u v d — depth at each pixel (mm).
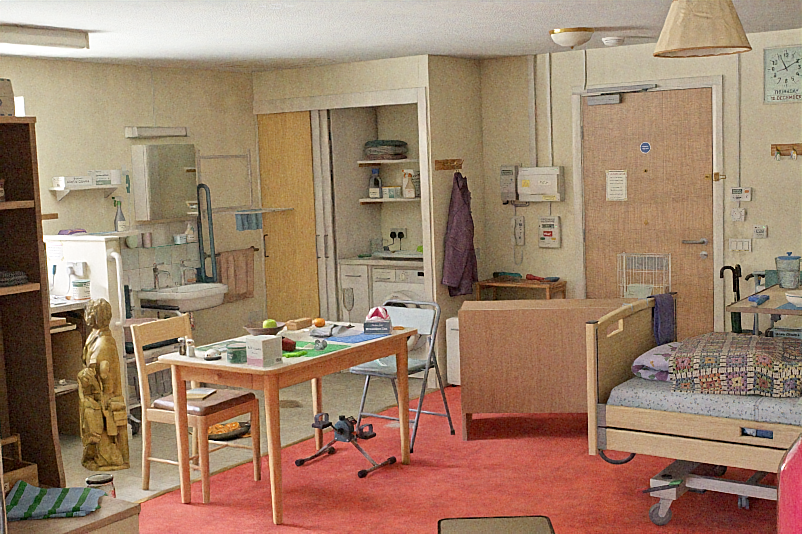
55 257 6414
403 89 7259
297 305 8067
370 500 5017
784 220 6583
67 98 6670
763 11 5513
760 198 6655
